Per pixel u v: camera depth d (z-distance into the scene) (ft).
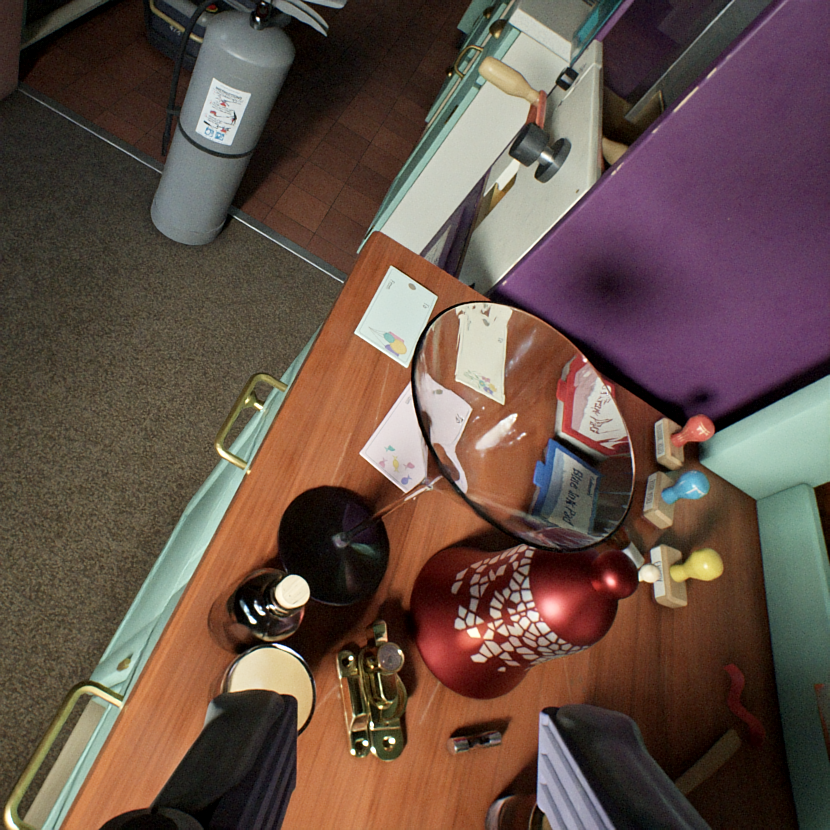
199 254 5.664
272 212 6.312
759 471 1.967
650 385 2.327
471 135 4.659
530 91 2.705
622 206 1.898
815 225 1.681
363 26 9.402
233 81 4.309
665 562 1.666
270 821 0.234
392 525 1.494
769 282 1.855
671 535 1.819
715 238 1.837
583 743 0.247
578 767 0.233
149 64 6.937
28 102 5.930
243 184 6.384
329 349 1.721
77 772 1.430
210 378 5.007
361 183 7.116
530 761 1.281
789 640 1.675
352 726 1.176
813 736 1.489
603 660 1.490
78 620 3.696
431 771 1.201
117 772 1.015
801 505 1.877
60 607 3.698
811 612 1.662
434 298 1.984
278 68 4.290
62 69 6.371
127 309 5.070
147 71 6.852
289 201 6.496
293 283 5.888
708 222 1.813
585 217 1.976
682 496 1.742
